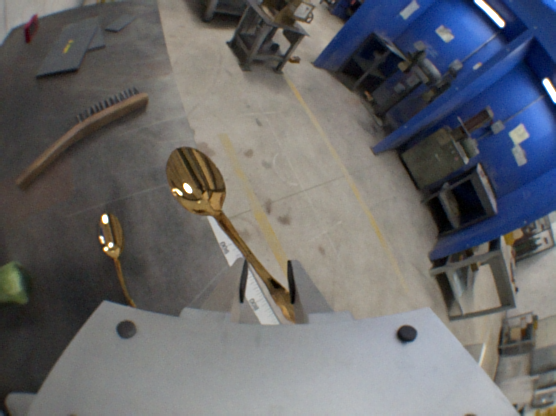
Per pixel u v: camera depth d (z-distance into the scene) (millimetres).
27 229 150
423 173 2652
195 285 284
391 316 61
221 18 2151
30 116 180
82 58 265
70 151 231
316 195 1729
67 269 180
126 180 281
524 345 2517
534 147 1818
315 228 1589
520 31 1133
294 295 111
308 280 113
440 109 2025
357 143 2410
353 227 1809
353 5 5071
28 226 152
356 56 2816
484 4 1368
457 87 1637
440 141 2386
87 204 230
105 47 319
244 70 1901
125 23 366
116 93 312
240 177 1426
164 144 341
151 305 237
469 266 2502
